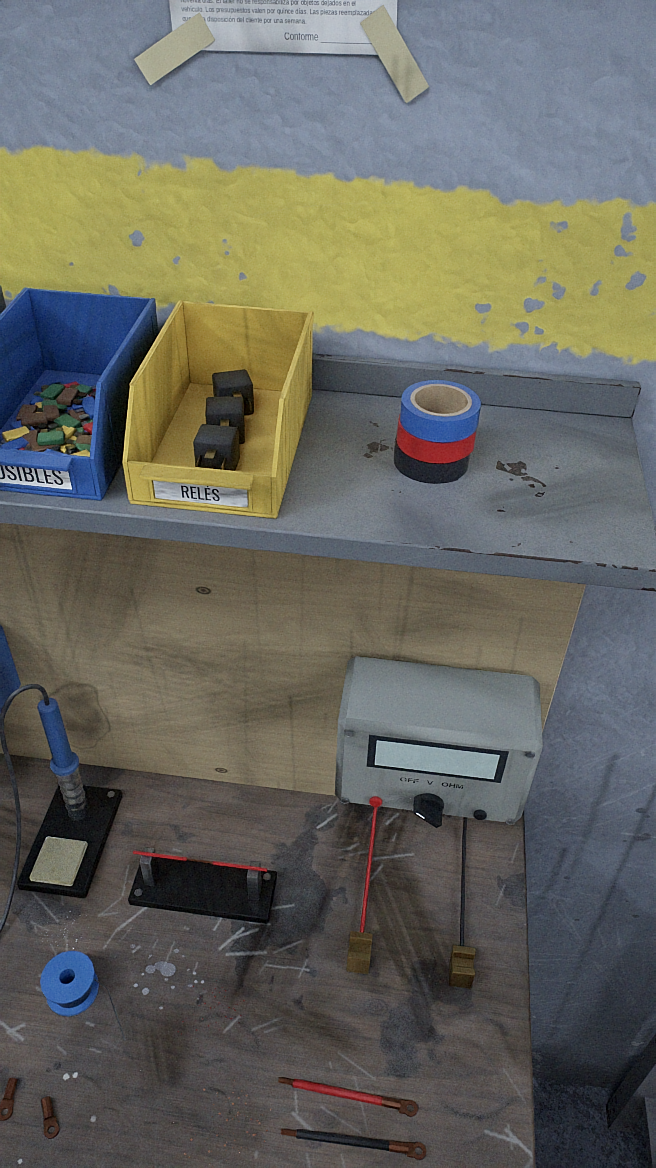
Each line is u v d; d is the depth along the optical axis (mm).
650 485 780
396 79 591
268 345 709
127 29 594
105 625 963
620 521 626
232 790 1125
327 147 628
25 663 1025
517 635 893
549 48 570
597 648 921
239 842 1072
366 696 893
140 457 630
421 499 639
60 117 638
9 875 1033
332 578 874
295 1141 841
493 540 607
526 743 859
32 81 624
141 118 631
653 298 669
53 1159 825
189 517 617
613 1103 1624
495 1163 832
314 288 699
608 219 636
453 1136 847
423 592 870
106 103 627
